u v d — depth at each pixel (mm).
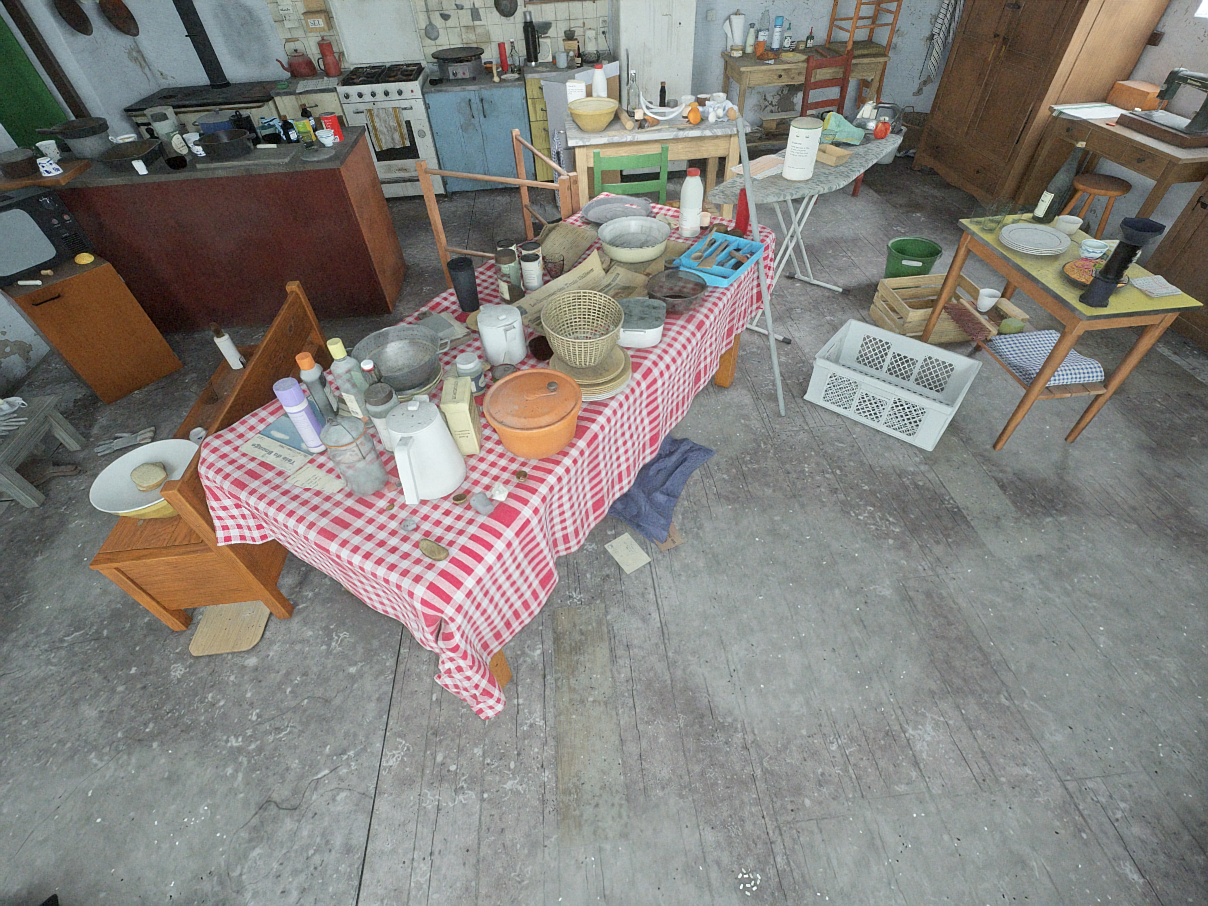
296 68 4251
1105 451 2394
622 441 1671
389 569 1197
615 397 1575
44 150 2957
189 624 1979
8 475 2295
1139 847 1428
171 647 1924
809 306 3301
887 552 2080
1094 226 3731
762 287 2269
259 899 1424
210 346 3252
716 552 2111
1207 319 2736
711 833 1486
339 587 2067
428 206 2767
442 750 1658
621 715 1707
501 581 1332
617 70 3827
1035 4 3412
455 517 1305
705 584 2015
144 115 3963
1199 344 2784
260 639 1932
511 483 1364
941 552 2072
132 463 1789
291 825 1537
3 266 2505
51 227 2591
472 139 4418
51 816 1576
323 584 2079
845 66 4096
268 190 2866
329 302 3334
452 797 1570
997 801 1512
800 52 4485
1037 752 1590
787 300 3358
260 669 1856
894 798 1525
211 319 3335
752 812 1516
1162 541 2065
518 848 1479
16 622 2020
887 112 5106
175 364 3075
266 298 3277
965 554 2062
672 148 3211
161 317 3294
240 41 4285
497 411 1374
